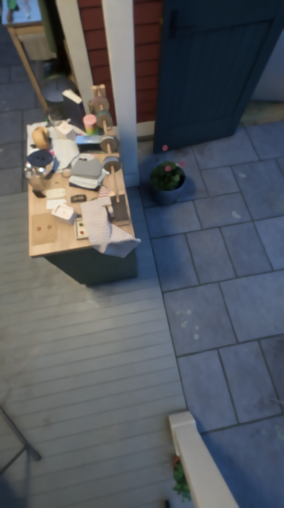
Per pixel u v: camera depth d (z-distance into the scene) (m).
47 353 1.562
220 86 1.721
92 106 1.106
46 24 1.442
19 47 1.806
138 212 1.957
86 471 1.337
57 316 1.652
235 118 2.057
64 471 1.337
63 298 1.695
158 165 1.816
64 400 1.464
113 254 1.117
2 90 2.500
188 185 2.058
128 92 1.243
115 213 0.951
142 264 1.791
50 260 1.072
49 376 1.513
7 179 2.078
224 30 1.374
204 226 1.911
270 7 1.324
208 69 1.569
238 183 2.067
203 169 2.127
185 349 1.572
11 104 2.424
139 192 2.030
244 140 2.249
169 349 1.572
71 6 1.247
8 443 1.384
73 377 1.511
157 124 1.858
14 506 1.282
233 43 1.459
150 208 1.971
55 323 1.632
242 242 1.859
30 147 1.183
